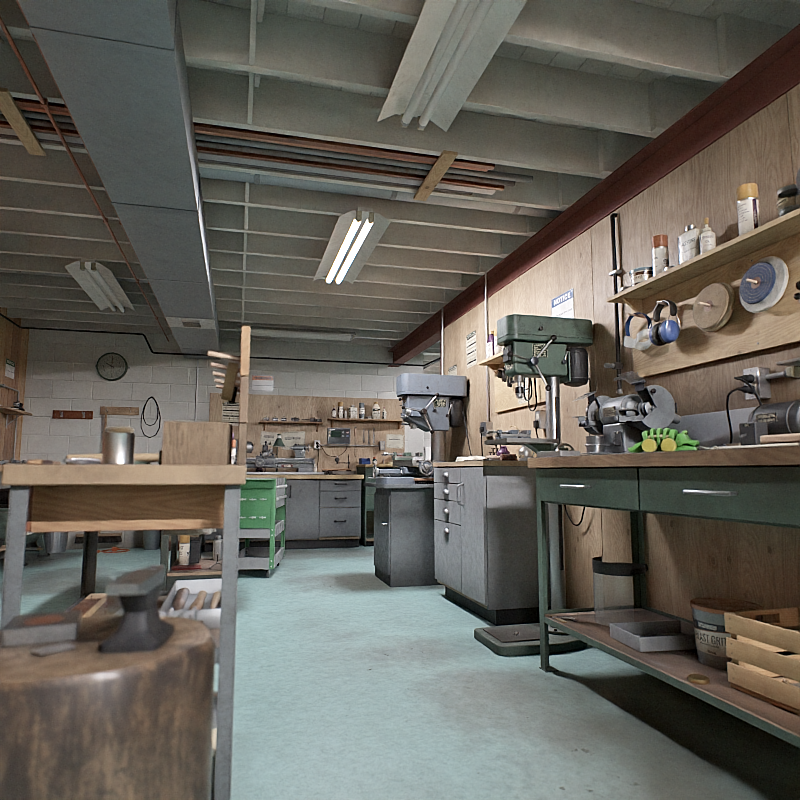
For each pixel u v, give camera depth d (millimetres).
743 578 2230
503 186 3279
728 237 2351
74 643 914
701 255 2277
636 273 2677
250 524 4816
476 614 3593
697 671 1882
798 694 1534
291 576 4879
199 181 3085
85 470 1189
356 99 2829
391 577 4434
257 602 3910
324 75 2366
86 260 4361
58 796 743
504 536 3379
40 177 3203
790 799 1568
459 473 3748
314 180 3191
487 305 4640
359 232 3810
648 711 2143
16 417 6304
